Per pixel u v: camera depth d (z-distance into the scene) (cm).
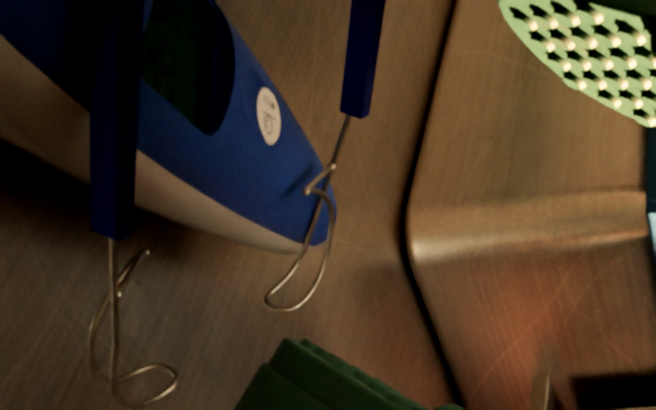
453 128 36.6
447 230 33.6
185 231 21.6
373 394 10.5
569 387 37.4
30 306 16.9
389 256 33.2
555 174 33.9
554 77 37.5
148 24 16.0
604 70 12.8
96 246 18.7
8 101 13.8
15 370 16.5
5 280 16.4
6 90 13.6
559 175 33.8
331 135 29.5
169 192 17.3
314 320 27.3
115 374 16.4
